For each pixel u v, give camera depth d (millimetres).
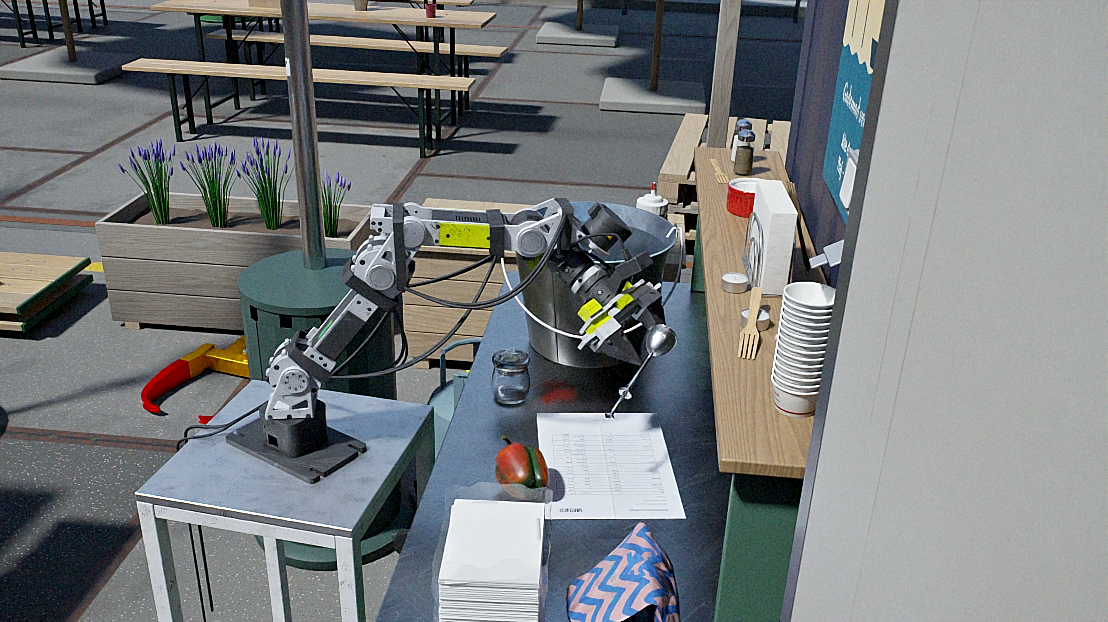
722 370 1204
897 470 605
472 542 1272
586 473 1549
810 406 1102
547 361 1882
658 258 1782
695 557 1375
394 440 1688
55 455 3150
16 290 3892
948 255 537
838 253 1040
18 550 2733
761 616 1151
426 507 1459
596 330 1498
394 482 1636
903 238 624
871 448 660
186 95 6411
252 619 2520
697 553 1383
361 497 1540
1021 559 443
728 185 1717
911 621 573
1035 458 433
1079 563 395
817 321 1051
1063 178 418
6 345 3803
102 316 4053
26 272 4051
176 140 6349
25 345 3808
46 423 3316
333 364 1564
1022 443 446
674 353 1928
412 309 3622
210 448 1649
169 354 3778
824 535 779
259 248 3747
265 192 3819
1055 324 420
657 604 1175
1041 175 437
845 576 708
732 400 1139
